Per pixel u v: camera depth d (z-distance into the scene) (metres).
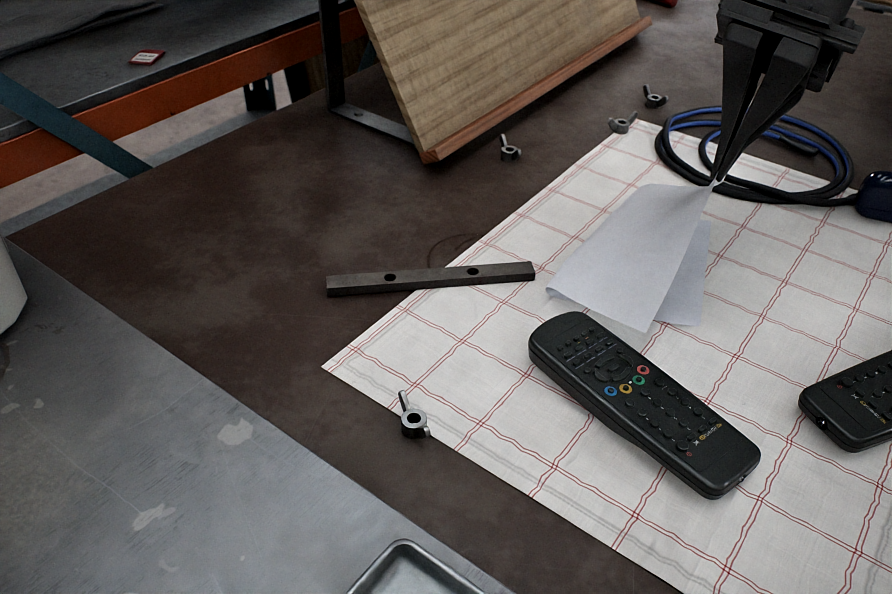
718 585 0.384
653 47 0.952
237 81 0.798
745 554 0.399
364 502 0.349
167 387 0.402
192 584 0.316
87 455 0.366
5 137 0.625
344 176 0.688
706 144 0.743
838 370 0.508
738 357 0.515
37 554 0.324
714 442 0.433
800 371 0.506
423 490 0.426
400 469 0.437
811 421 0.472
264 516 0.342
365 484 0.428
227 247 0.599
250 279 0.569
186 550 0.328
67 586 0.314
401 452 0.446
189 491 0.351
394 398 0.478
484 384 0.489
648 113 0.806
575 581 0.385
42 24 0.773
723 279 0.582
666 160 0.713
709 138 0.751
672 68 0.902
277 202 0.652
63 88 0.680
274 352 0.509
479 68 0.746
